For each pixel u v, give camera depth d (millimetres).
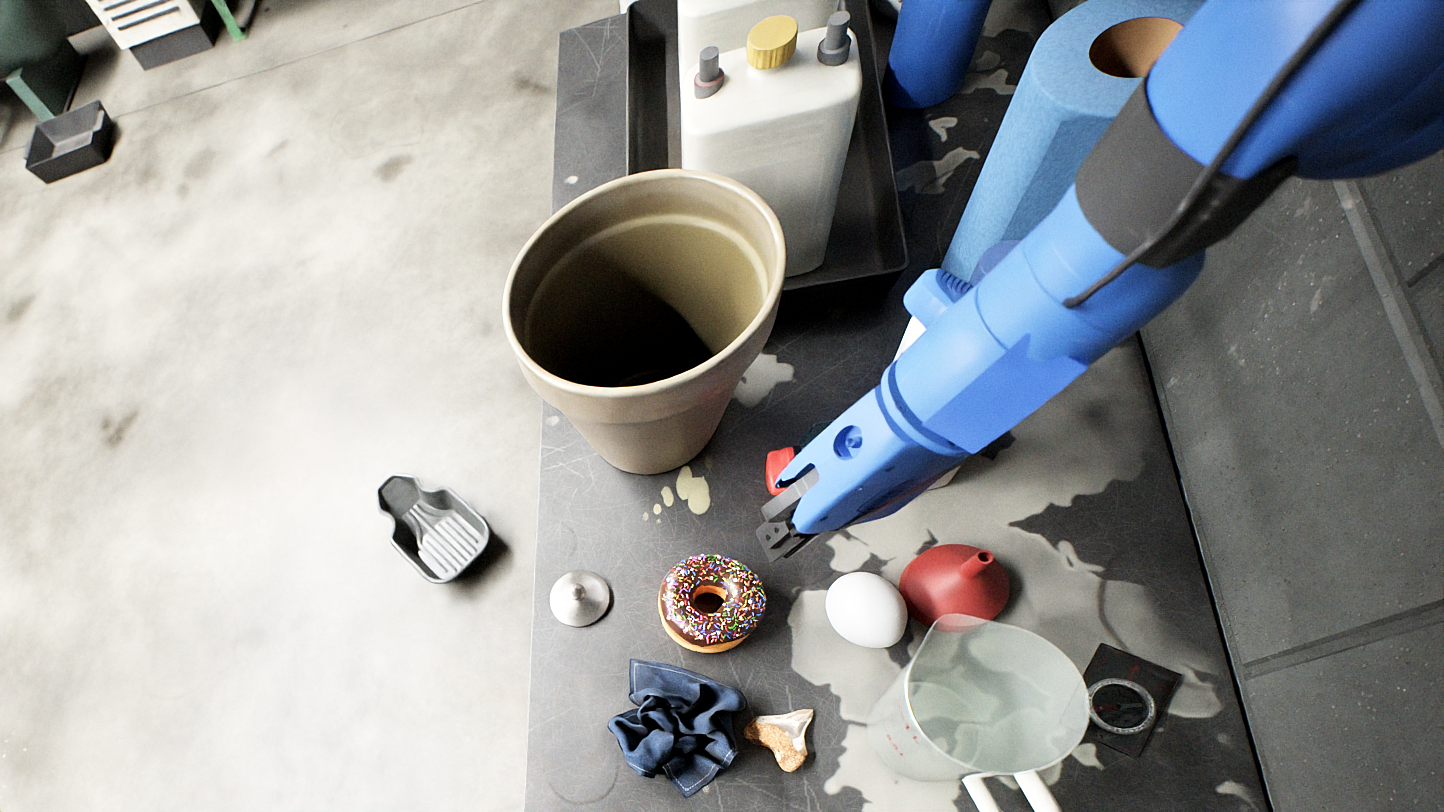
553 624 717
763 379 735
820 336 731
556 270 640
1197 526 580
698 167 641
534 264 618
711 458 724
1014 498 625
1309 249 466
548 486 770
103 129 2750
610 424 595
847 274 740
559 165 920
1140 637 564
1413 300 404
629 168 818
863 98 791
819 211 677
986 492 634
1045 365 315
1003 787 559
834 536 661
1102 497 605
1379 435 422
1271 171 230
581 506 750
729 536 691
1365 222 431
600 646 694
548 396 584
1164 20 490
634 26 924
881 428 376
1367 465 430
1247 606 526
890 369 384
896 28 747
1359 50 198
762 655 646
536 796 666
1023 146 534
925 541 636
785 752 601
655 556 708
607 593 704
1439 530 390
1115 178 260
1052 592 593
